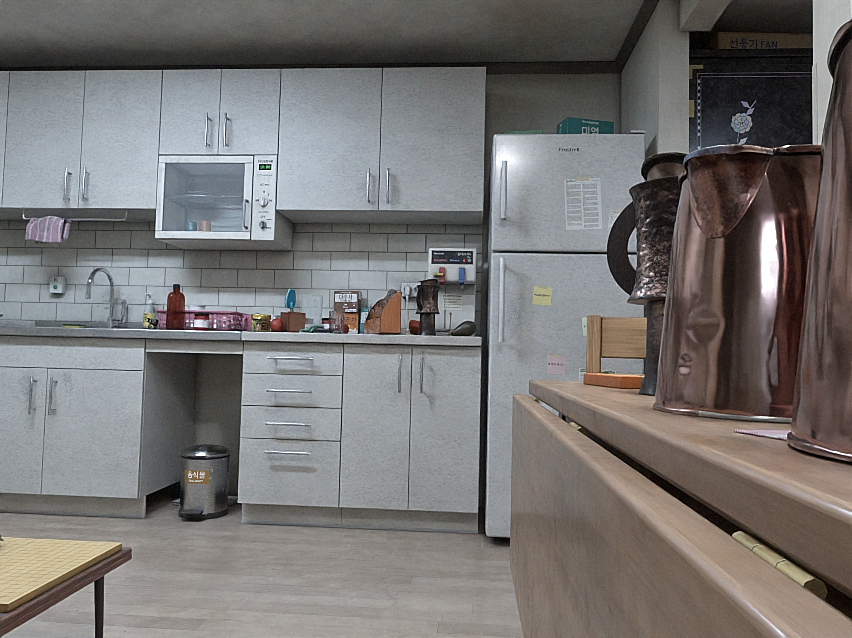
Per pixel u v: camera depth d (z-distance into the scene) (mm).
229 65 3523
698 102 2751
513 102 3436
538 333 2668
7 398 2964
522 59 3376
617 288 2654
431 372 2825
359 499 2819
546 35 3119
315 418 2852
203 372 3483
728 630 175
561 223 2685
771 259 414
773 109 2726
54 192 3257
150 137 3235
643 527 261
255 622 1850
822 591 179
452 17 2974
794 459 248
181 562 2355
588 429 532
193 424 3464
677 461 302
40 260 3575
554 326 2664
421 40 3199
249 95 3208
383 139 3145
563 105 3415
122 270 3537
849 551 165
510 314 2681
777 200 418
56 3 2938
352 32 3136
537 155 2708
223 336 2870
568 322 2661
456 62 3429
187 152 3216
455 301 3093
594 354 1603
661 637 234
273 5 2909
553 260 2679
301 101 3186
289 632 1790
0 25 3153
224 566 2323
